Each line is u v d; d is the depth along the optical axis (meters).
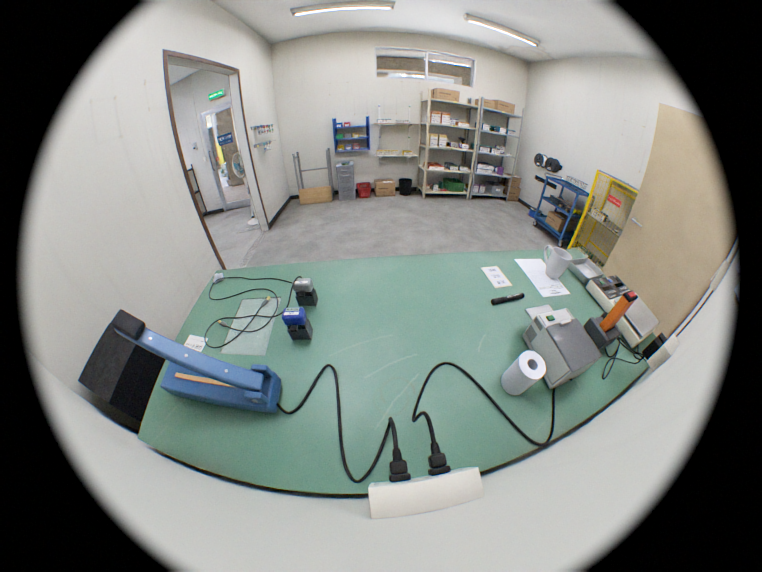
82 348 0.320
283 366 0.426
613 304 0.446
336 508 0.169
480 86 2.637
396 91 2.743
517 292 0.589
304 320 0.445
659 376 0.134
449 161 3.602
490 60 2.274
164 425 0.259
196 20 0.521
